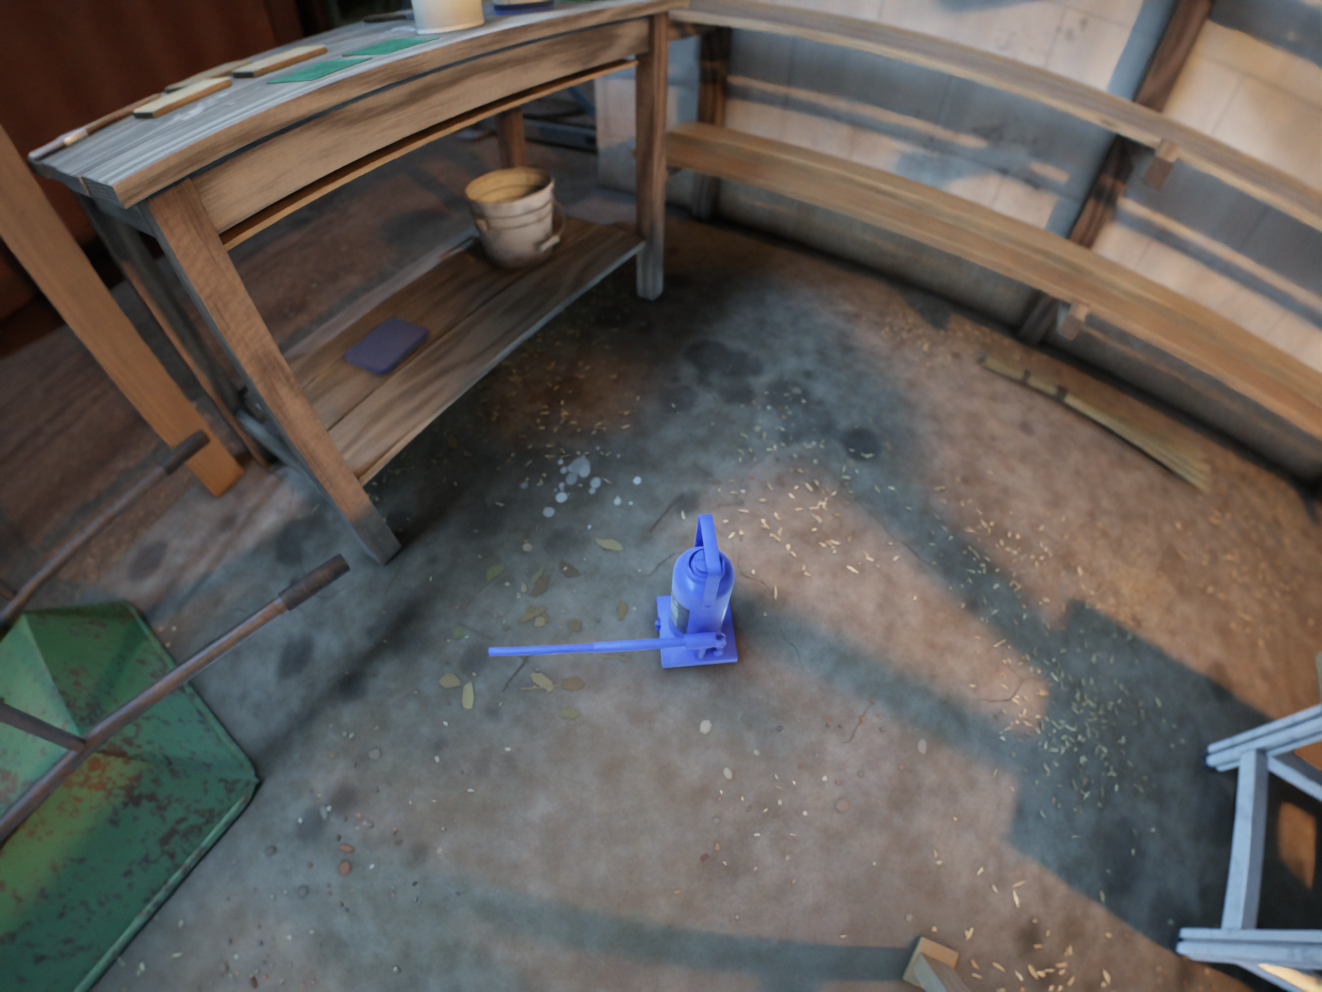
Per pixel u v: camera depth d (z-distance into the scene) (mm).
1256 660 890
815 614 987
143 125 504
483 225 1175
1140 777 773
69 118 1571
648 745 845
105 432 1247
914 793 791
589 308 1529
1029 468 1212
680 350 1421
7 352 1537
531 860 731
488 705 874
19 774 501
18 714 421
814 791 800
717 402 1307
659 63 1036
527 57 767
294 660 897
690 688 904
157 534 1043
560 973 634
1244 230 974
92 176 387
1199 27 734
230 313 555
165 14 1681
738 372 1374
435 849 729
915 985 614
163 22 1694
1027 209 1305
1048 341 1533
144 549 1017
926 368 1417
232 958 588
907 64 1208
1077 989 580
